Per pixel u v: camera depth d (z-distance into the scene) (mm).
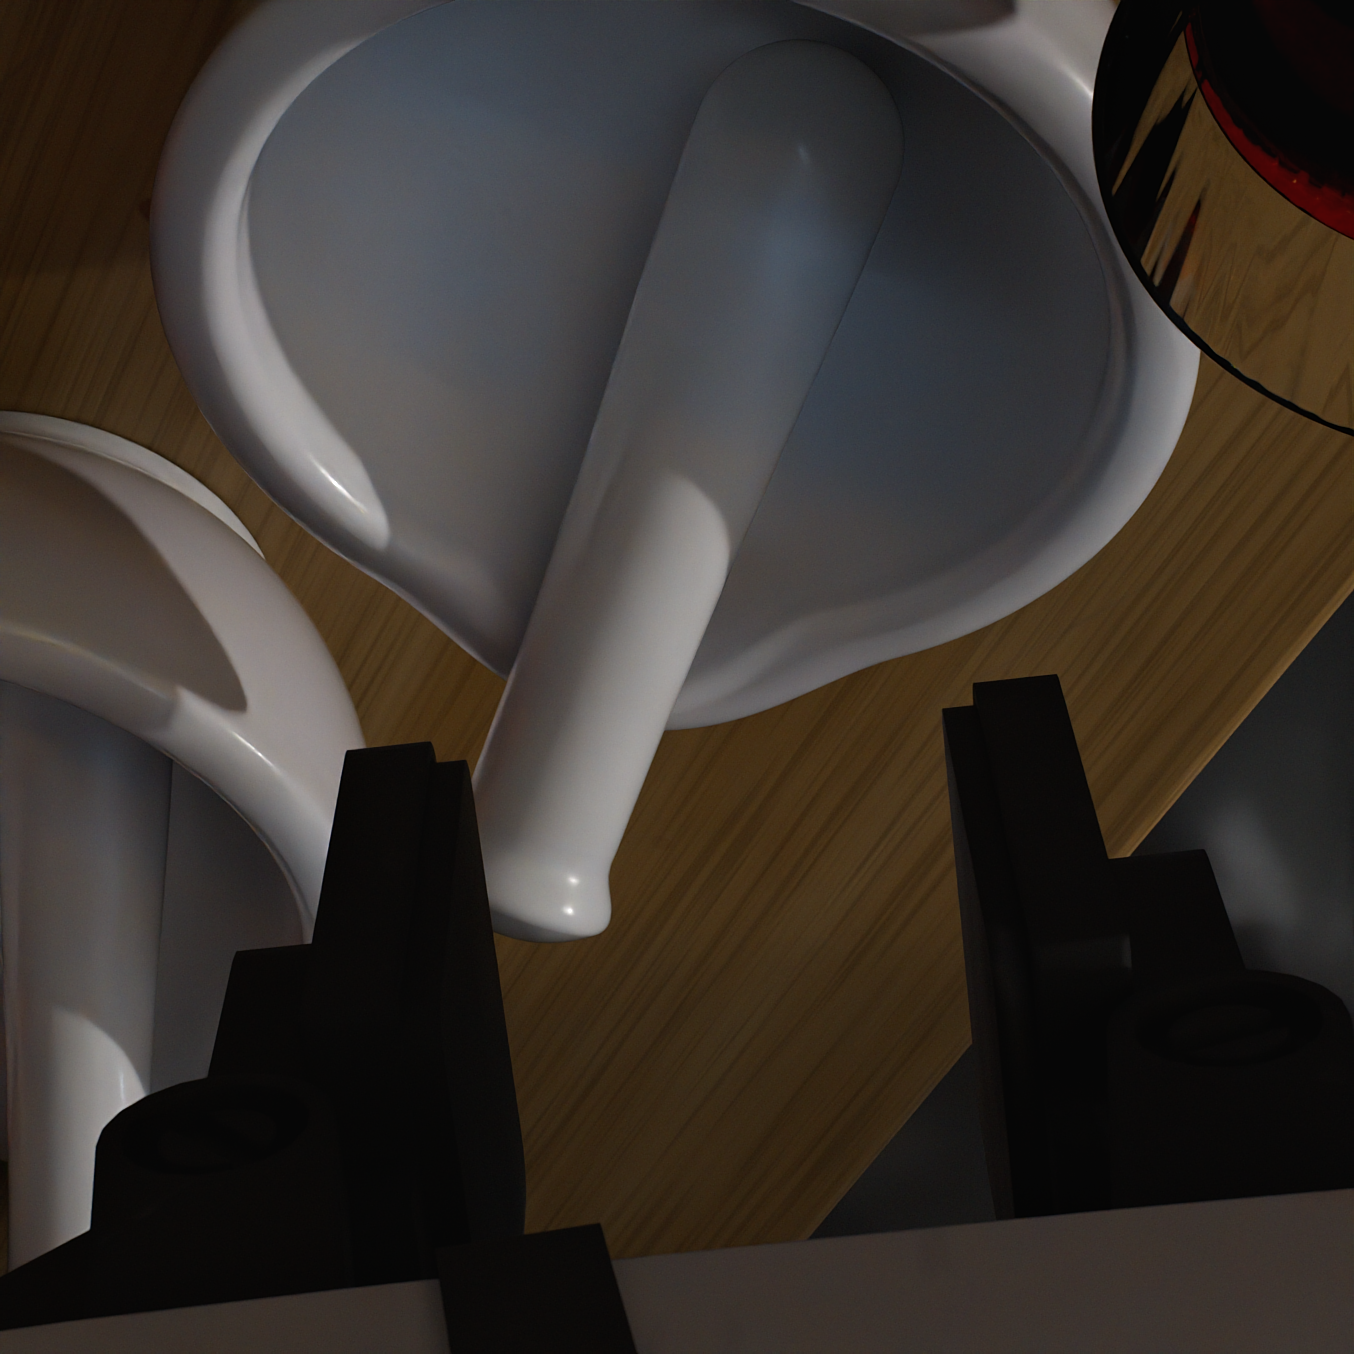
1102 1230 166
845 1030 541
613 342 419
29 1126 478
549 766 399
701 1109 559
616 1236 586
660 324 394
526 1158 574
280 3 353
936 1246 166
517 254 416
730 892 522
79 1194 478
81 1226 479
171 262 376
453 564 405
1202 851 230
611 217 417
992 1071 219
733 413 393
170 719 428
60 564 431
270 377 390
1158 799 497
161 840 477
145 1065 481
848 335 416
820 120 388
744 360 392
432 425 410
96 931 472
